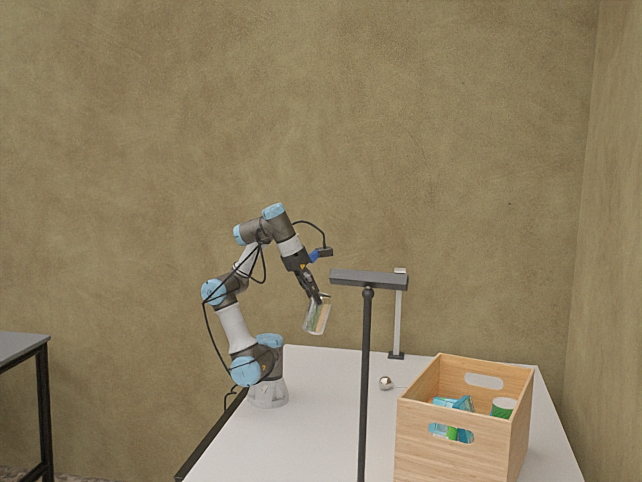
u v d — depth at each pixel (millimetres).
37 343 2462
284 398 1984
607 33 2060
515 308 2418
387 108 2384
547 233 2351
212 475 1576
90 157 2642
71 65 2591
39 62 2615
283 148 2483
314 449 1717
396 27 2331
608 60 2026
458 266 2432
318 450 1712
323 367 2314
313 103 2433
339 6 2356
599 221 2023
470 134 2344
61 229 2722
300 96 2438
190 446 2778
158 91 2540
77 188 2676
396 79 2361
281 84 2444
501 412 1550
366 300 1388
